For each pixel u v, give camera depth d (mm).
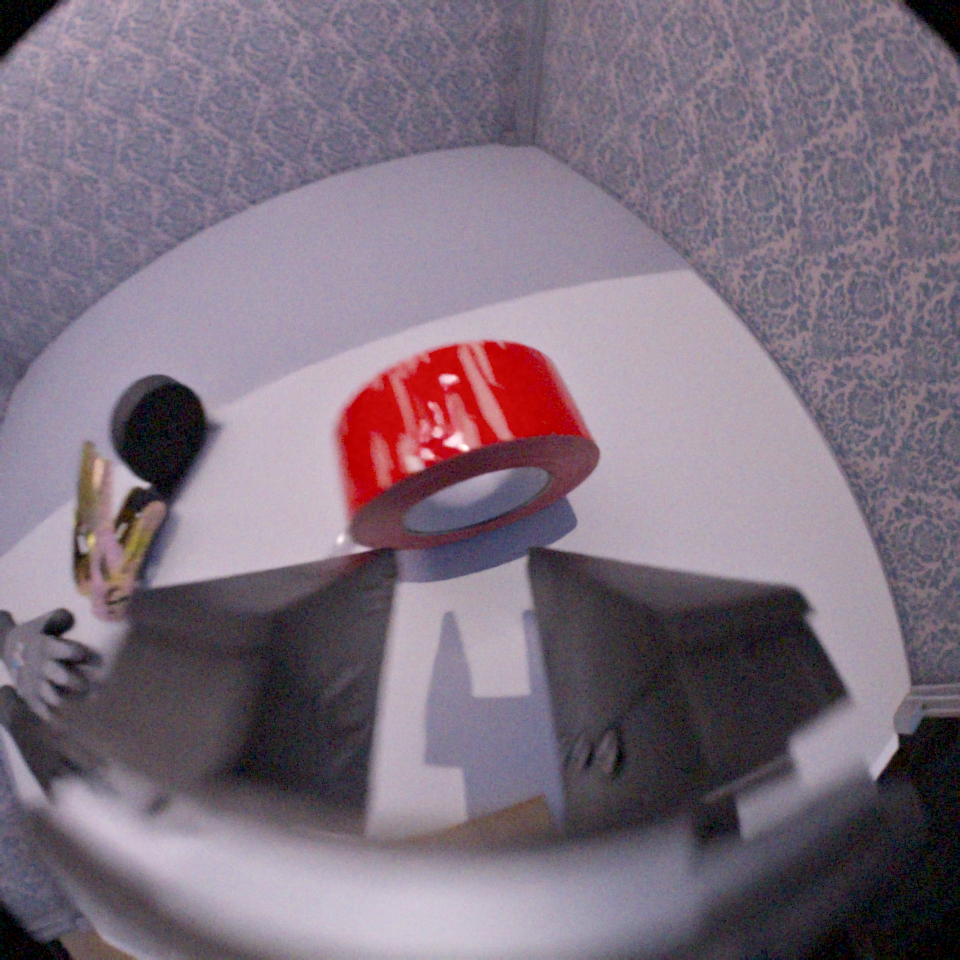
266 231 403
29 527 234
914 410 167
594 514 252
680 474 263
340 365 299
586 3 189
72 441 278
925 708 136
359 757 61
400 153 477
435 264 351
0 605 187
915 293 126
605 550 242
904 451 188
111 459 268
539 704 206
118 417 186
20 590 202
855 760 157
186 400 235
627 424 279
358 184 445
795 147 156
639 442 273
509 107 443
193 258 396
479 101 419
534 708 205
